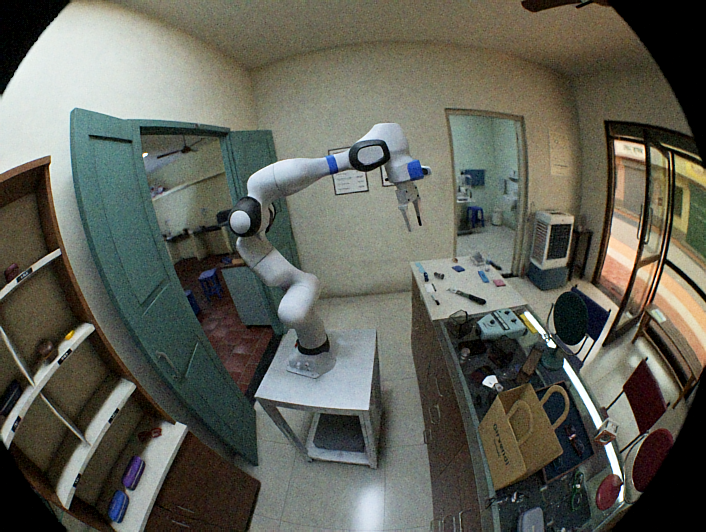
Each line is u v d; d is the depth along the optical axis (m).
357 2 0.928
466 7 0.778
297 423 1.453
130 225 0.682
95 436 0.270
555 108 1.528
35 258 0.263
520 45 1.076
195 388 0.890
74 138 0.289
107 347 0.447
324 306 2.882
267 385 0.851
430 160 2.180
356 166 0.593
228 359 2.178
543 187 2.053
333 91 1.954
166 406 0.805
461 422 0.546
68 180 0.390
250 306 2.474
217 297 3.554
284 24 1.139
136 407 0.619
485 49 1.427
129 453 0.435
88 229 0.426
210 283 4.163
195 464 0.593
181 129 1.086
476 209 4.509
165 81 0.803
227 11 0.747
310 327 0.780
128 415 0.557
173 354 0.811
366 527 0.684
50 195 0.243
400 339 2.131
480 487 0.323
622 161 3.814
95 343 0.470
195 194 5.446
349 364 0.910
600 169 1.405
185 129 1.120
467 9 0.803
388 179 0.638
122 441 0.458
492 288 1.109
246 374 1.966
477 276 1.251
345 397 0.761
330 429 1.165
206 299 3.549
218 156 4.958
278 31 1.231
